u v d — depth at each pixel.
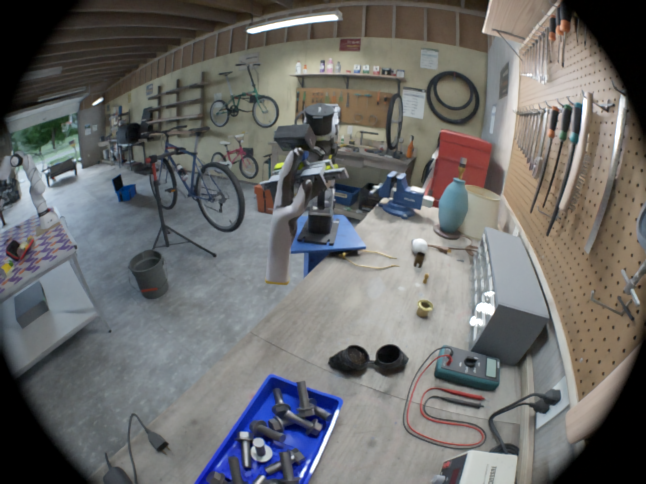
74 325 1.098
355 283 0.777
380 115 2.998
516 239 0.720
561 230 0.445
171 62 4.302
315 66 3.099
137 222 3.000
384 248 0.970
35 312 0.978
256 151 4.159
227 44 3.534
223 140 4.413
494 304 0.500
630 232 0.175
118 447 0.692
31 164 0.953
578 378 0.211
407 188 1.259
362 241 0.931
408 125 2.909
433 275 0.825
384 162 2.703
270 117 3.465
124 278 1.964
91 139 6.839
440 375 0.462
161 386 1.151
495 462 0.212
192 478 0.245
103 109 6.830
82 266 1.990
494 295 0.515
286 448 0.328
